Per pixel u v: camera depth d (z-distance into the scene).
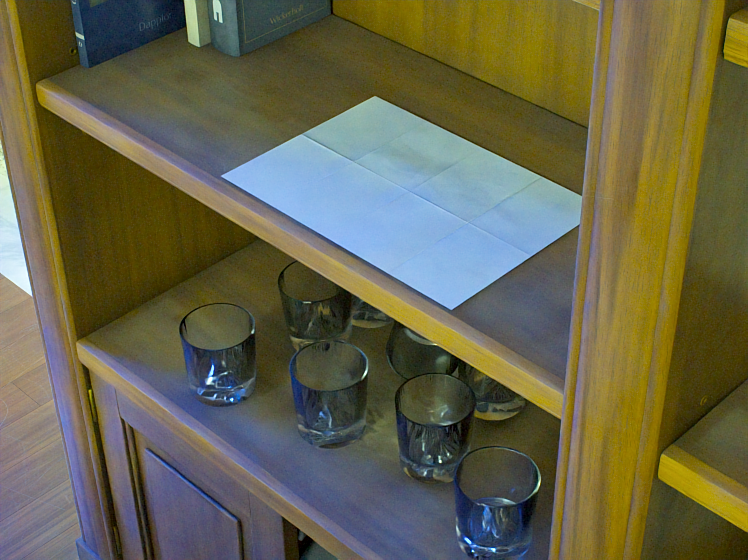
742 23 0.813
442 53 1.507
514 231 1.258
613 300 0.977
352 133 1.395
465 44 1.475
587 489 1.095
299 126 1.410
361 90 1.466
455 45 1.487
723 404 1.074
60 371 1.764
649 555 1.111
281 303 1.755
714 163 0.890
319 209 1.289
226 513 1.646
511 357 1.121
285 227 1.269
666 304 0.945
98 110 1.440
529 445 1.547
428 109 1.433
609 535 1.101
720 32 0.820
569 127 1.402
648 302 0.955
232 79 1.488
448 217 1.277
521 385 1.117
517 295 1.186
